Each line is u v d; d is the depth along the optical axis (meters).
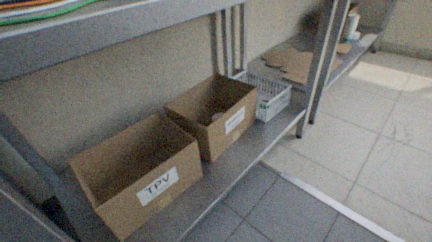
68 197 0.833
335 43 1.069
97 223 0.748
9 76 0.206
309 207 0.990
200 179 0.864
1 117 0.681
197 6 0.332
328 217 0.951
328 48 1.103
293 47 1.823
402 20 1.984
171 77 1.228
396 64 1.979
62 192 0.851
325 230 0.910
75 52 0.238
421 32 1.939
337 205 0.989
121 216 0.647
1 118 0.682
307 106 1.161
